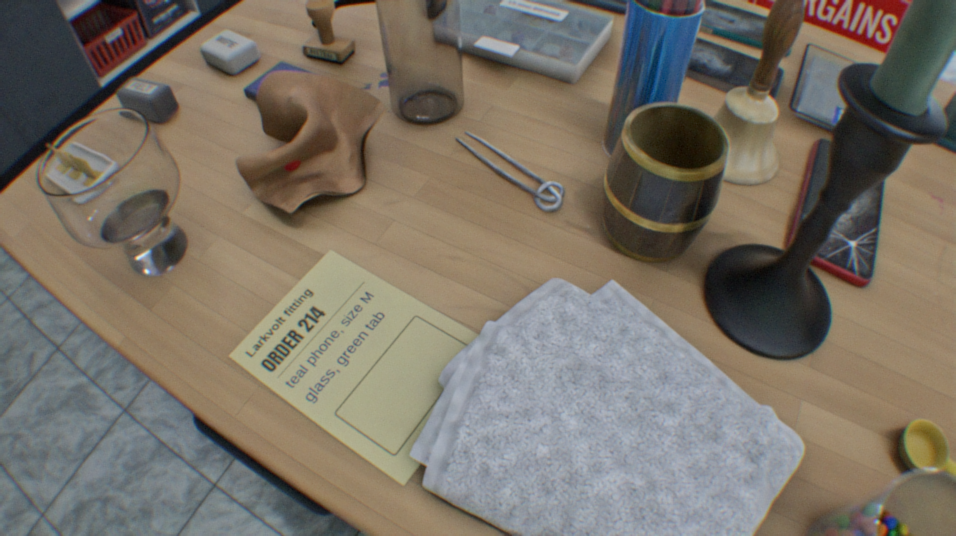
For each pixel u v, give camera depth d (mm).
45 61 1644
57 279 400
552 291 358
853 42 577
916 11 191
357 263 401
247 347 361
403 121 491
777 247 400
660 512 257
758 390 335
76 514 1097
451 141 474
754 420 272
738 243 403
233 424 331
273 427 330
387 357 355
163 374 351
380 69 540
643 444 284
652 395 296
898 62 208
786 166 451
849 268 374
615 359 324
